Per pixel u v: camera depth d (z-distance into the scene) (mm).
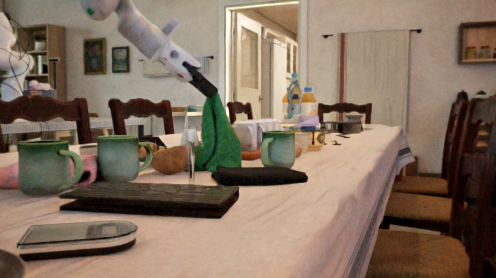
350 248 787
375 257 1319
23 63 2418
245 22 5281
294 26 8554
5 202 706
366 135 2369
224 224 568
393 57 4143
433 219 1855
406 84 4113
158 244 492
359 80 4278
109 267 421
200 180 923
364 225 1029
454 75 4020
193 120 5120
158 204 620
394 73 4149
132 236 478
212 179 936
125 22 999
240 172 879
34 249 434
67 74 5827
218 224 571
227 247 455
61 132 4098
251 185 864
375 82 4222
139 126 3363
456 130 2376
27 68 2436
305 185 825
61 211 647
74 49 5753
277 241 441
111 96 5564
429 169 4155
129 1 1015
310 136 1515
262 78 6099
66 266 424
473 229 1183
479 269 980
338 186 737
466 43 3949
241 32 5160
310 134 1514
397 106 4157
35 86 2982
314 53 4514
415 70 4147
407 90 4114
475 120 1445
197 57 4972
